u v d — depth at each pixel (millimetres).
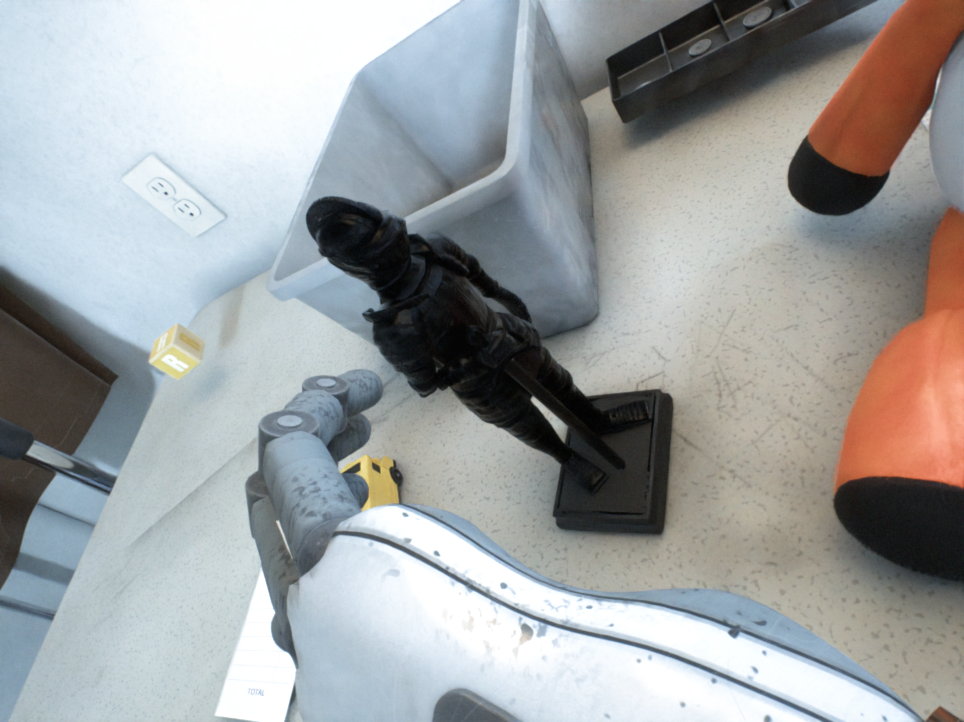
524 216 339
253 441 593
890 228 335
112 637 542
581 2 555
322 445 125
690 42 498
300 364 626
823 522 272
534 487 374
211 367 749
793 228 373
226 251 836
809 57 452
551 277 381
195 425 685
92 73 635
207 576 512
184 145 702
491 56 543
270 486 117
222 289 899
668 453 330
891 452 203
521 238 352
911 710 65
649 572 305
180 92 649
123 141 702
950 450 191
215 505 567
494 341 234
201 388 732
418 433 463
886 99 265
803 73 446
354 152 523
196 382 750
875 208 347
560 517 331
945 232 275
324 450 123
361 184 515
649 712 67
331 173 488
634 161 501
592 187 513
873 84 266
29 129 694
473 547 89
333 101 649
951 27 230
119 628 544
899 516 204
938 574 226
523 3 429
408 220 338
